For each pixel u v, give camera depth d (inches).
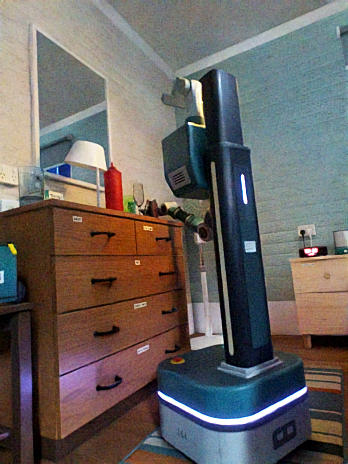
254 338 34.75
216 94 38.53
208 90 39.32
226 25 94.66
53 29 67.19
